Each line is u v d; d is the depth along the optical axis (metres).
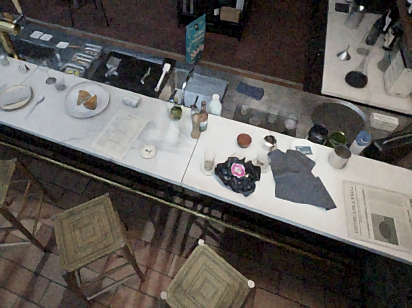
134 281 2.126
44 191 2.319
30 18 4.301
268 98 2.142
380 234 1.396
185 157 1.671
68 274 1.551
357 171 1.618
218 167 1.603
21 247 2.270
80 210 1.753
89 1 4.268
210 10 4.016
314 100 2.131
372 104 2.072
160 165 1.636
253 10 4.472
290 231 2.267
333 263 2.025
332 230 1.412
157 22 4.254
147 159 1.661
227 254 2.247
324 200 1.476
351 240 1.384
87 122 1.829
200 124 1.734
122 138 1.750
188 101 2.379
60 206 2.483
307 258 2.235
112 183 2.403
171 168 1.625
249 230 2.162
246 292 1.487
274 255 2.244
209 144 1.729
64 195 2.546
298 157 1.634
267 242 2.305
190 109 1.903
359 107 2.089
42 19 4.287
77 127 1.804
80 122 1.829
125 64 2.379
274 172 1.609
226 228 2.377
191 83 2.380
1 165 1.948
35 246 2.275
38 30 2.669
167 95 2.331
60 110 1.891
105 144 1.722
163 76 2.250
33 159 2.776
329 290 2.097
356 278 2.146
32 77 2.087
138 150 1.699
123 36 4.032
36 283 2.113
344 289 2.100
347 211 1.467
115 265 2.193
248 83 2.241
